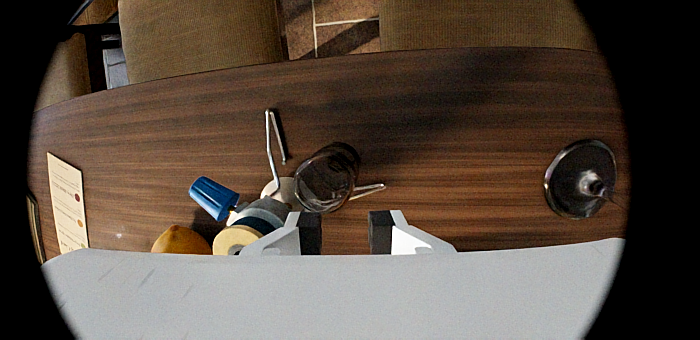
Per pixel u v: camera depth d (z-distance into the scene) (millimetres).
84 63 663
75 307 52
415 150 243
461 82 218
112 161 326
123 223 354
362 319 52
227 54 536
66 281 60
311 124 256
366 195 265
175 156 300
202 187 200
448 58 215
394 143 245
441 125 232
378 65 229
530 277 59
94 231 377
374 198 264
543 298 52
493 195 239
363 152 253
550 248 70
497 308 51
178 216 325
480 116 223
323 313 54
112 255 74
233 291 60
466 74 216
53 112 330
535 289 55
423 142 239
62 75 651
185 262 71
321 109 250
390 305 55
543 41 414
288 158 271
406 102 233
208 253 296
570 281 55
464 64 214
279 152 272
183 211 321
